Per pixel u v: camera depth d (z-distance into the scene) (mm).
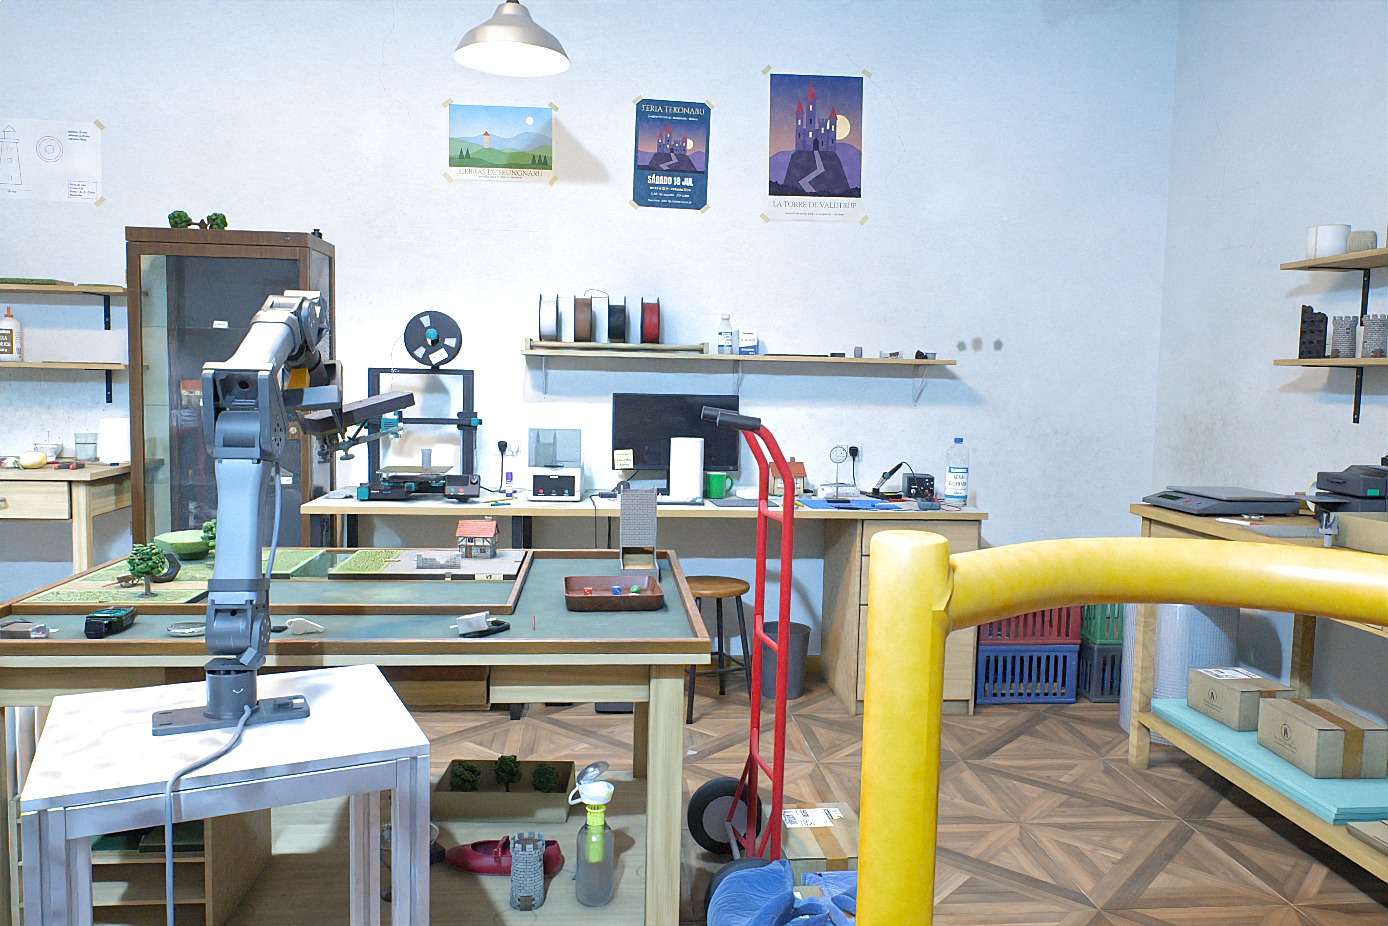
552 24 4073
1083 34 4277
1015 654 3988
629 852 2218
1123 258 4371
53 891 1136
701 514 3659
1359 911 2476
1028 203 4313
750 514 3676
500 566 2424
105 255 3986
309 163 4029
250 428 1390
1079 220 4340
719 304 4225
